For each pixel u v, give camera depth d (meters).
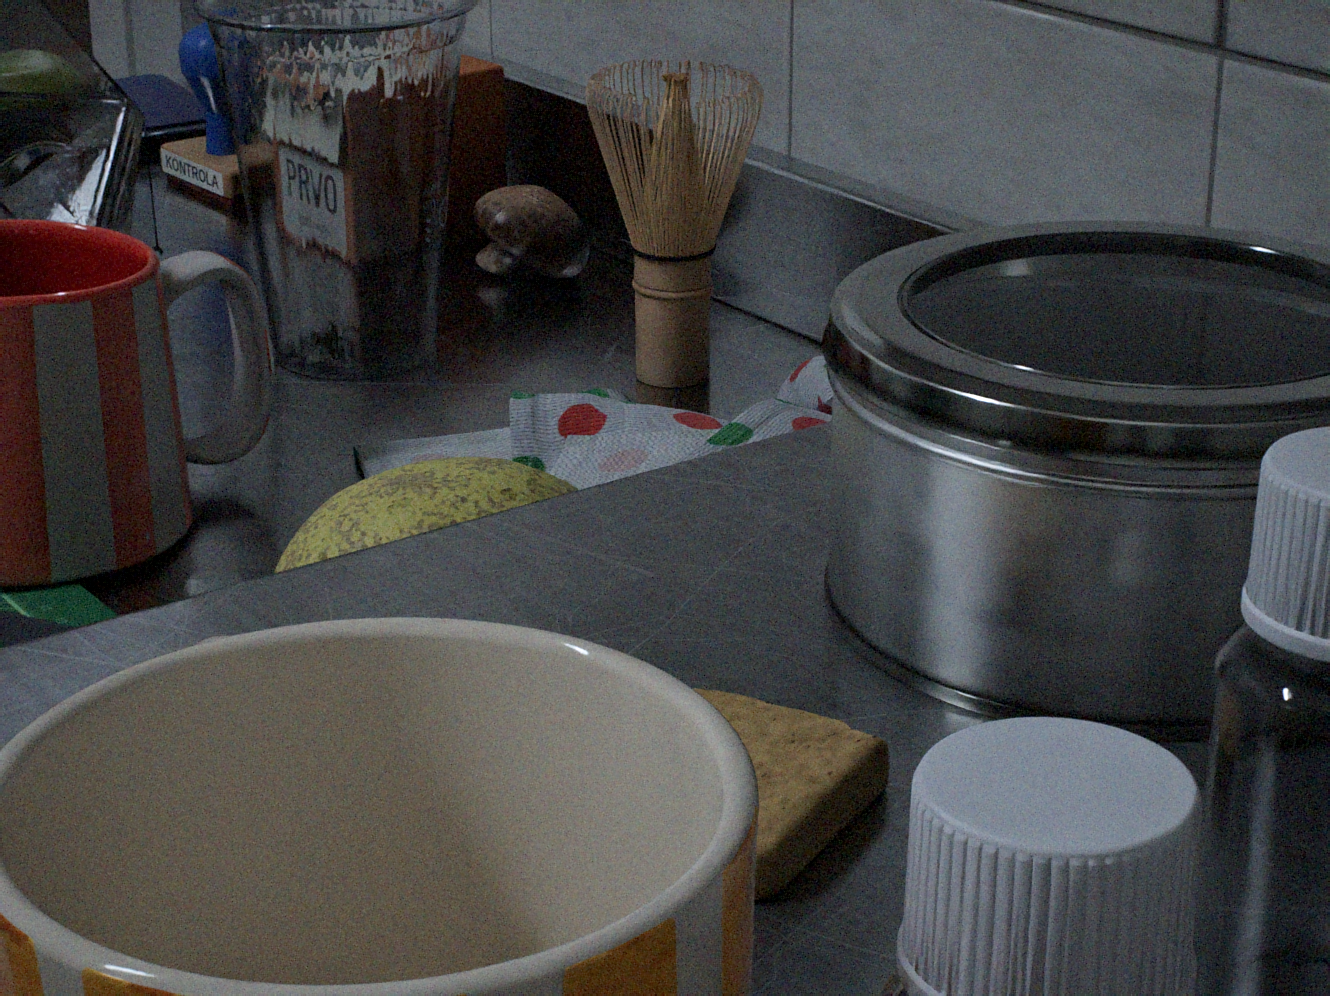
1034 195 0.839
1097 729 0.288
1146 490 0.453
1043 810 0.271
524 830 0.321
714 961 0.264
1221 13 0.757
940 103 0.866
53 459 0.709
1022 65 0.829
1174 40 0.776
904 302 0.503
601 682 0.307
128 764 0.303
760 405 0.760
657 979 0.255
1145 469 0.453
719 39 0.958
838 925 0.415
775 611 0.525
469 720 0.317
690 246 0.857
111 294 0.710
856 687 0.493
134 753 0.304
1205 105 0.770
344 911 0.328
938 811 0.272
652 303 0.865
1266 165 0.755
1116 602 0.464
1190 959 0.280
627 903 0.314
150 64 1.874
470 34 1.101
